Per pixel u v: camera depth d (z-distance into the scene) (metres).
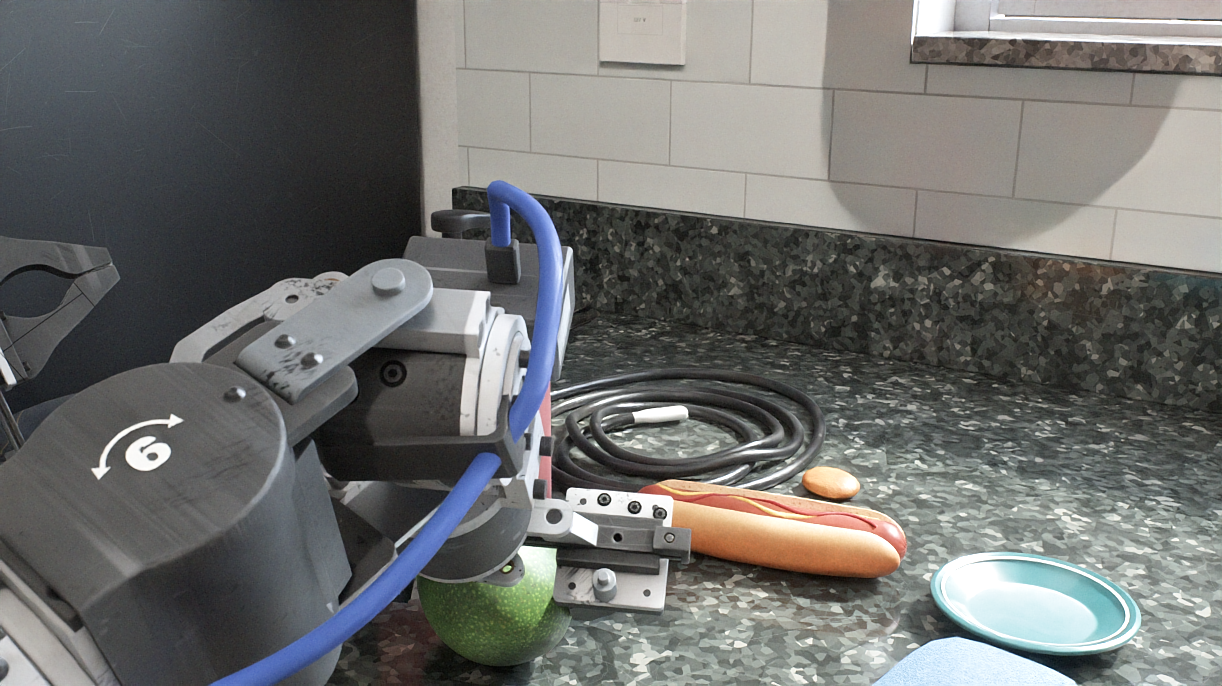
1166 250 0.871
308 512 0.321
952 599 0.582
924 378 0.940
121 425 0.300
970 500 0.720
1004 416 0.859
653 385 0.895
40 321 0.639
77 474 0.289
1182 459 0.784
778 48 0.986
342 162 1.081
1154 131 0.856
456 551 0.412
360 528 0.375
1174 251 0.869
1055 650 0.531
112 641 0.274
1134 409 0.875
